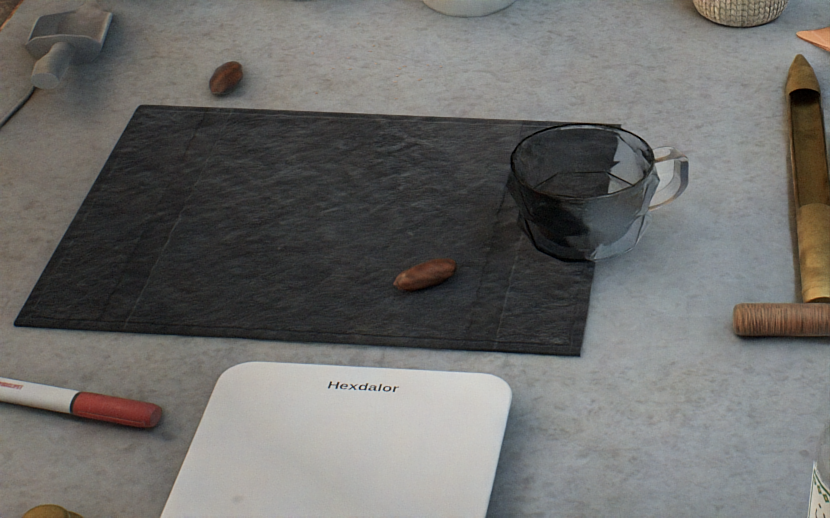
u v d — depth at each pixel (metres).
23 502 1.056
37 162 1.338
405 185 1.310
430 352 1.167
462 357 1.163
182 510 1.031
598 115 1.392
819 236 1.234
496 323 1.185
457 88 1.422
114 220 1.275
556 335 1.175
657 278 1.230
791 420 1.116
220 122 1.375
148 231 1.264
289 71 1.442
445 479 1.053
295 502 1.037
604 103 1.405
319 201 1.294
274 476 1.054
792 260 1.246
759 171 1.332
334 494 1.042
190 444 1.097
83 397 1.108
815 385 1.143
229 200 1.294
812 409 1.124
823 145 1.347
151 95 1.412
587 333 1.183
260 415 1.096
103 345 1.171
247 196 1.298
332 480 1.051
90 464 1.082
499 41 1.480
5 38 1.481
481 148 1.348
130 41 1.478
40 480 1.070
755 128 1.378
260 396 1.110
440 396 1.111
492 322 1.186
